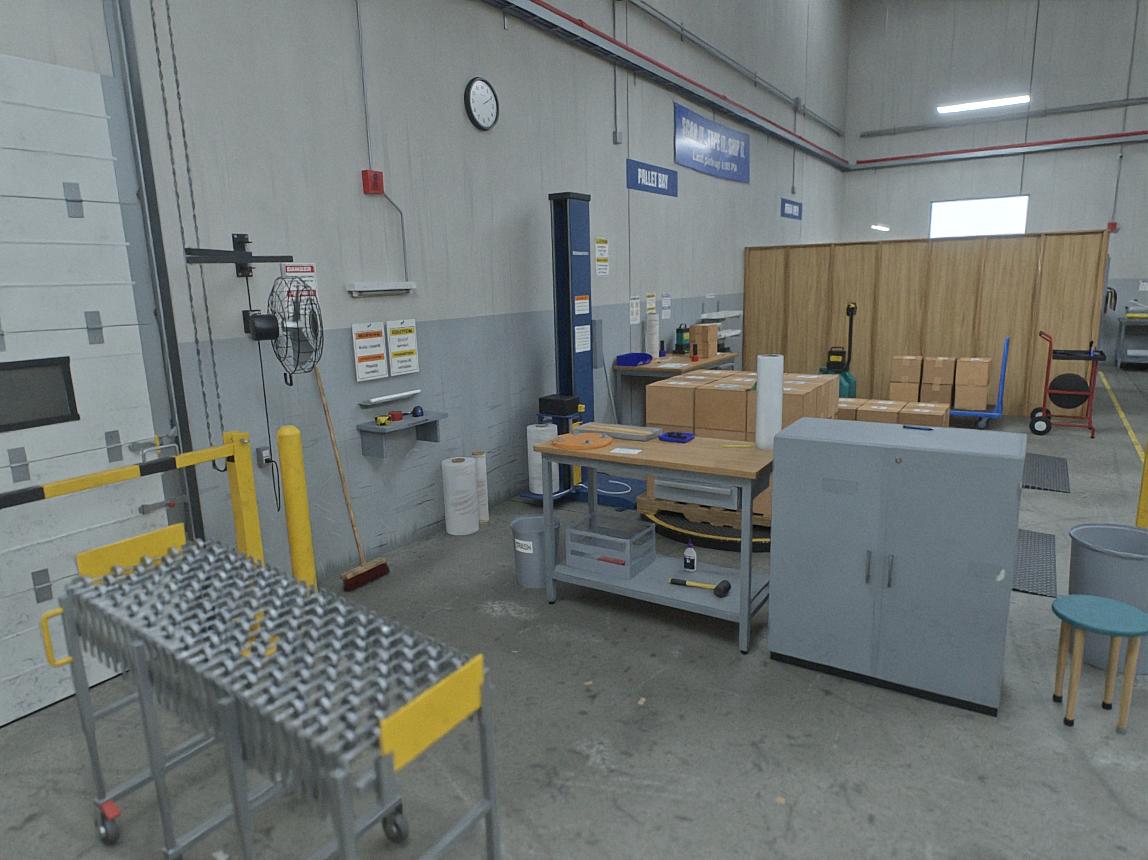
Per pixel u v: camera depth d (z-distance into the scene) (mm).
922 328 9035
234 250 3732
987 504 2710
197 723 1898
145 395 3355
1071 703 2788
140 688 1988
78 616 2180
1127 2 11580
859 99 13895
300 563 3704
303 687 1778
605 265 6896
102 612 2106
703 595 3583
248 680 1805
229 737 1773
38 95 2904
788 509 3130
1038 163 12591
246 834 1841
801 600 3177
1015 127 12669
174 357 3452
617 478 6143
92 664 3263
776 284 9900
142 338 3320
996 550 2723
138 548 2411
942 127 13253
